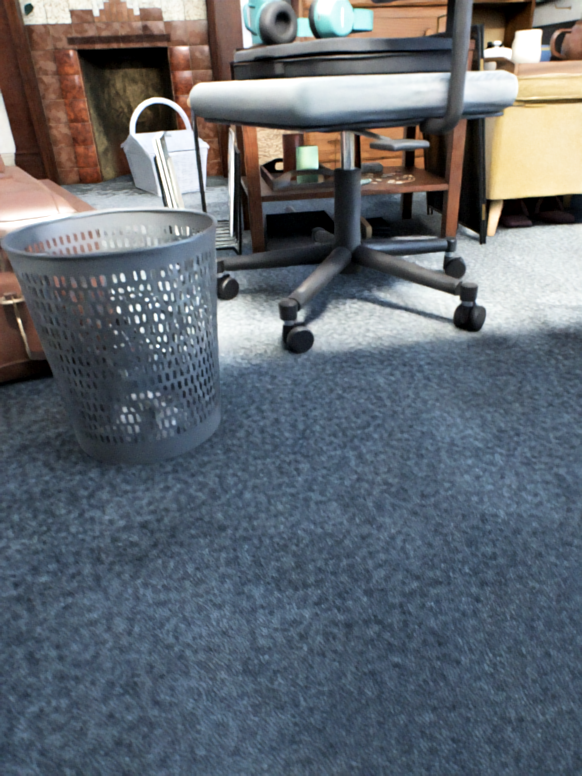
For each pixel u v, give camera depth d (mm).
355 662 471
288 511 641
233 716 435
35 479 711
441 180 1583
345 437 769
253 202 1470
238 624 509
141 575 565
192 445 753
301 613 517
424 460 716
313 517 630
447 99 892
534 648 477
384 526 613
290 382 916
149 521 634
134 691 456
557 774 390
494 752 405
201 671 469
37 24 2595
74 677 469
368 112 839
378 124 878
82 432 802
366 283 1344
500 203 1643
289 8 995
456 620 504
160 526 627
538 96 1487
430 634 492
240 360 995
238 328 1126
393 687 451
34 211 864
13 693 458
